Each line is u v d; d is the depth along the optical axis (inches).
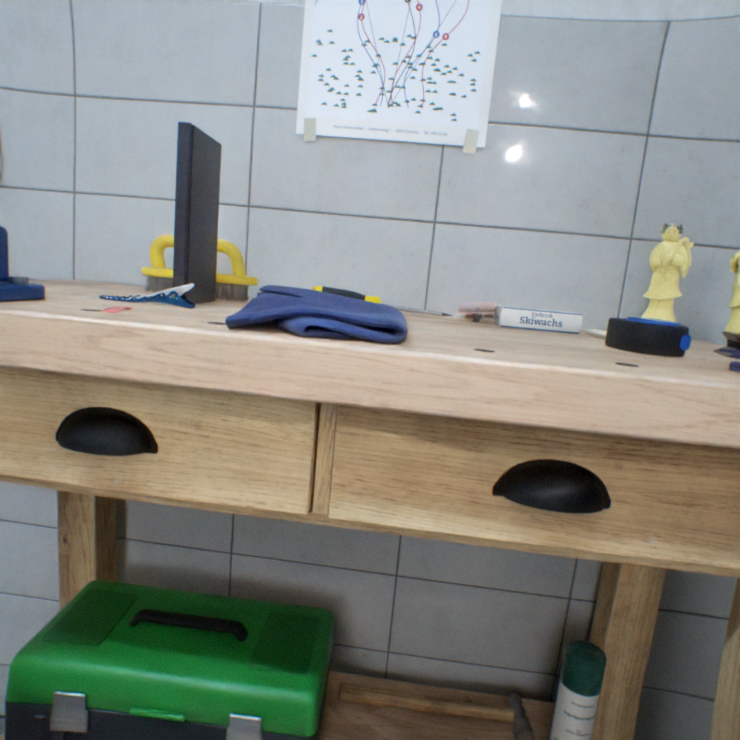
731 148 33.84
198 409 21.16
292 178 36.55
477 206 35.77
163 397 21.20
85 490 22.80
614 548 20.56
